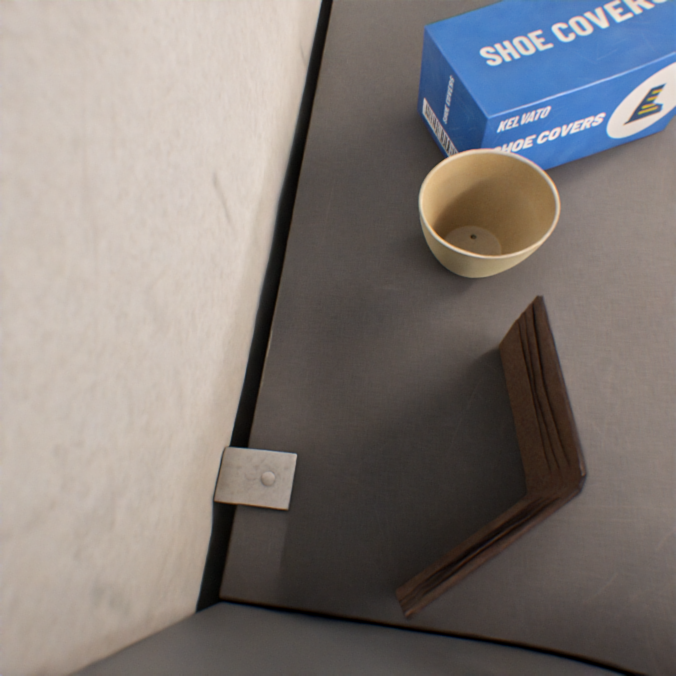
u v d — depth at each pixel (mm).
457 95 386
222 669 185
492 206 399
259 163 390
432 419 354
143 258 225
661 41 365
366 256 418
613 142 434
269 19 387
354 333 389
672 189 418
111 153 194
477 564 234
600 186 426
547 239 408
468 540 307
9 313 149
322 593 314
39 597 173
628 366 358
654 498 320
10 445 153
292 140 496
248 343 397
